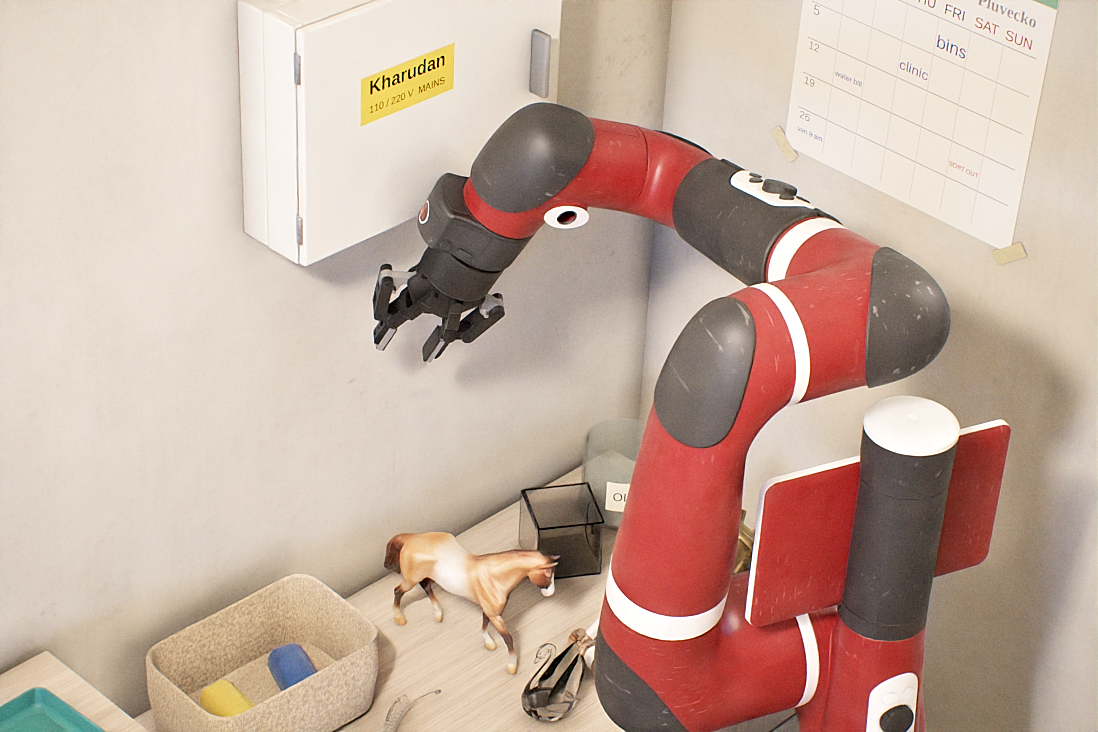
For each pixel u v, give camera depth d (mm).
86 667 2450
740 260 2142
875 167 2562
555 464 2910
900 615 2148
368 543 2706
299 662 2531
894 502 2079
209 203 2293
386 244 2507
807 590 2157
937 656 2783
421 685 2582
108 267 2233
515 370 2768
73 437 2295
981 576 2683
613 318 2867
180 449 2412
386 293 2389
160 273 2285
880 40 2491
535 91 2413
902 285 1970
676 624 2097
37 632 2375
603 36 2621
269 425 2495
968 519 2203
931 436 2054
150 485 2402
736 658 2185
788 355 1923
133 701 2526
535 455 2871
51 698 2290
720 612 2127
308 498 2593
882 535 2102
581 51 2605
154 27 2148
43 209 2145
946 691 2794
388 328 2437
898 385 2662
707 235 2195
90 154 2157
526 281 2710
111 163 2180
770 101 2636
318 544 2640
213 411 2423
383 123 2284
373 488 2669
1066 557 2582
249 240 2354
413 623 2668
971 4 2390
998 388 2559
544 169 2232
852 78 2538
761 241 2114
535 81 2407
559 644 2649
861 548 2125
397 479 2694
